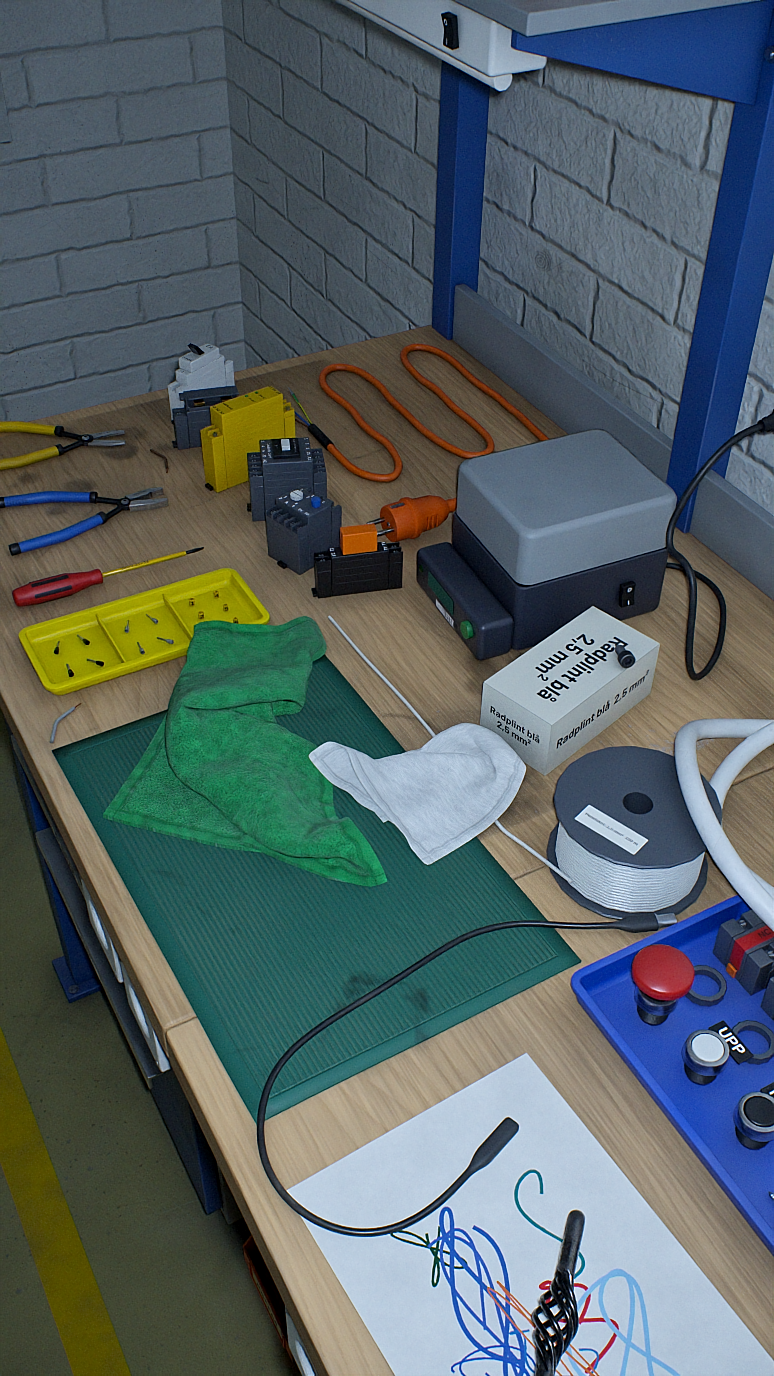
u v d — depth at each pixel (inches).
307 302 81.45
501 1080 32.74
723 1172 30.11
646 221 50.42
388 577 47.39
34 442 55.02
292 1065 32.93
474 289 61.34
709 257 44.48
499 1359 27.78
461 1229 29.88
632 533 43.89
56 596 46.77
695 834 35.82
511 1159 31.17
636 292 52.33
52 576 46.98
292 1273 29.10
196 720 39.79
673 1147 31.49
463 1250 29.52
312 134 73.50
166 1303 63.33
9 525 50.47
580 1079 32.82
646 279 51.52
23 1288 63.78
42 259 82.82
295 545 47.55
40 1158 68.80
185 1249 65.31
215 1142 31.73
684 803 36.68
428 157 63.21
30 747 41.42
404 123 64.20
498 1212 30.19
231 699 40.44
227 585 47.59
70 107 78.14
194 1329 62.45
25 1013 75.45
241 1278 64.28
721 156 45.79
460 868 37.83
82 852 38.18
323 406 57.61
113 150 80.90
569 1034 33.80
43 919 80.51
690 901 36.98
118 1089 71.89
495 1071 32.93
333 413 57.17
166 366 91.68
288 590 47.66
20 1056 73.34
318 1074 32.75
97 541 49.77
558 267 56.53
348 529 46.02
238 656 43.89
